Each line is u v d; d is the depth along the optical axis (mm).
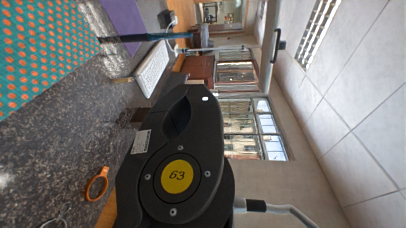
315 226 85
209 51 5069
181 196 69
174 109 120
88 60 345
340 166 1648
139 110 540
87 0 343
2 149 209
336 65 1702
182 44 3842
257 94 3293
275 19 411
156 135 95
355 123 1464
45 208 260
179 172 77
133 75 521
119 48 450
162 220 64
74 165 311
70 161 303
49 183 266
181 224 73
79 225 322
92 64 356
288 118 2652
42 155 256
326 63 1864
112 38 421
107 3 402
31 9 240
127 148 487
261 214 1656
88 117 344
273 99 3063
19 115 227
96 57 367
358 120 1431
